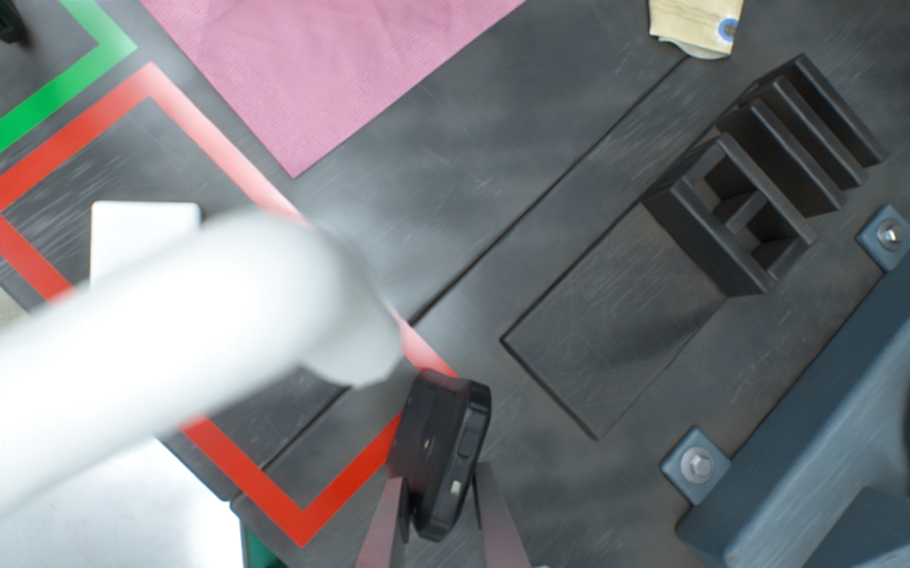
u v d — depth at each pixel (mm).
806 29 463
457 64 406
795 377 436
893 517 344
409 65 397
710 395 421
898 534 334
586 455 400
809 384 418
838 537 359
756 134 404
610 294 401
